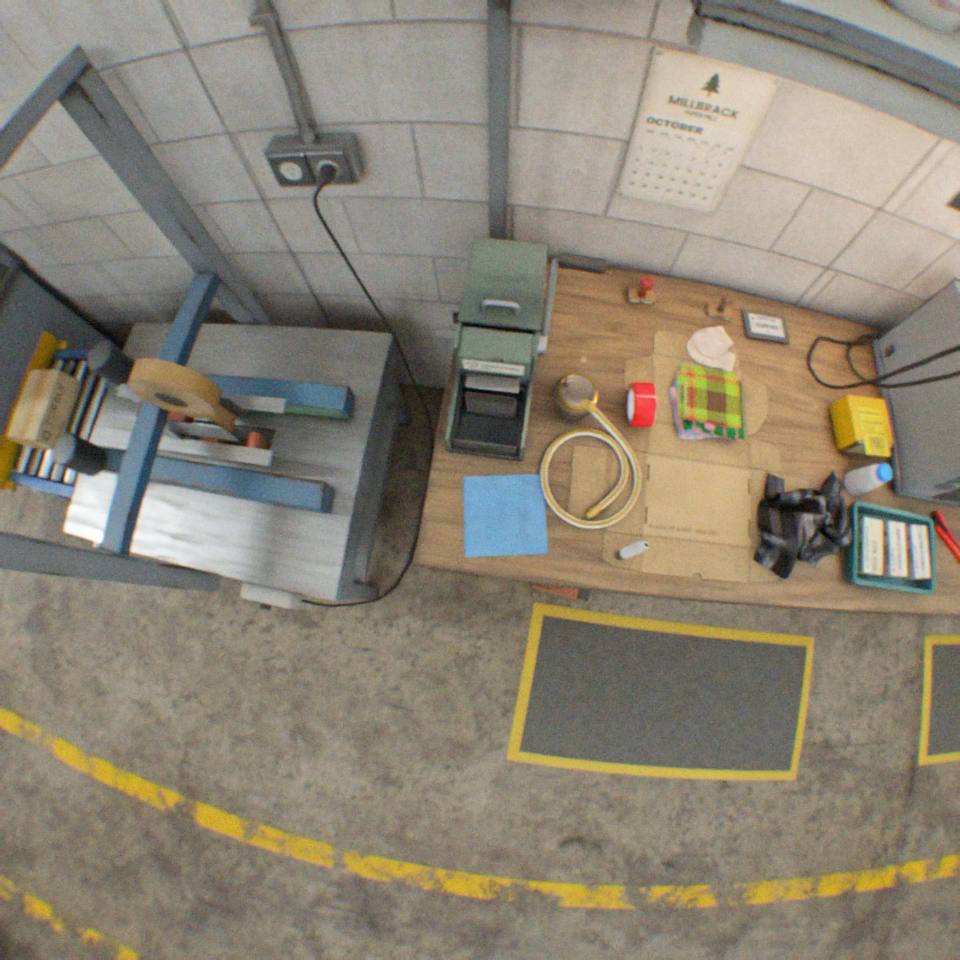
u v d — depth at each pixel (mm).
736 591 838
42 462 1271
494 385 857
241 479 1124
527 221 981
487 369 832
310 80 668
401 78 663
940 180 582
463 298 820
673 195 823
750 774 1466
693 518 878
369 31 577
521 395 922
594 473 908
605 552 865
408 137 791
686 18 488
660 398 949
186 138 785
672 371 966
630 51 561
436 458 927
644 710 1559
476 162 837
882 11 271
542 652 1632
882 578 826
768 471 900
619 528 877
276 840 1441
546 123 725
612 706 1568
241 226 1071
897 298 901
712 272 1017
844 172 651
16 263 1155
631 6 491
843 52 316
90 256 1190
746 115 611
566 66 609
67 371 1337
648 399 854
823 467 902
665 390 954
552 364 978
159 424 977
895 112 337
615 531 876
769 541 796
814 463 905
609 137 730
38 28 493
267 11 521
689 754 1503
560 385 891
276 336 1319
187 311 1046
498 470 917
